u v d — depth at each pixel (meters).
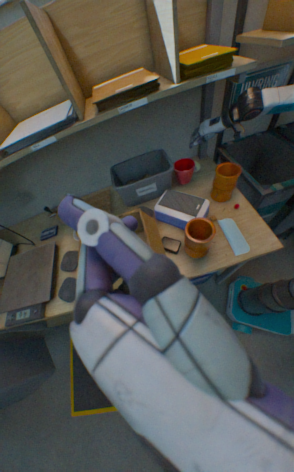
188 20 0.402
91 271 0.064
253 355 1.007
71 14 0.348
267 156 0.845
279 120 0.782
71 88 0.363
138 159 0.740
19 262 0.718
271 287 0.672
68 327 1.423
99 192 0.899
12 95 0.456
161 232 0.659
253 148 0.855
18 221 0.980
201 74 0.378
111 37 0.404
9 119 0.491
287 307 0.608
